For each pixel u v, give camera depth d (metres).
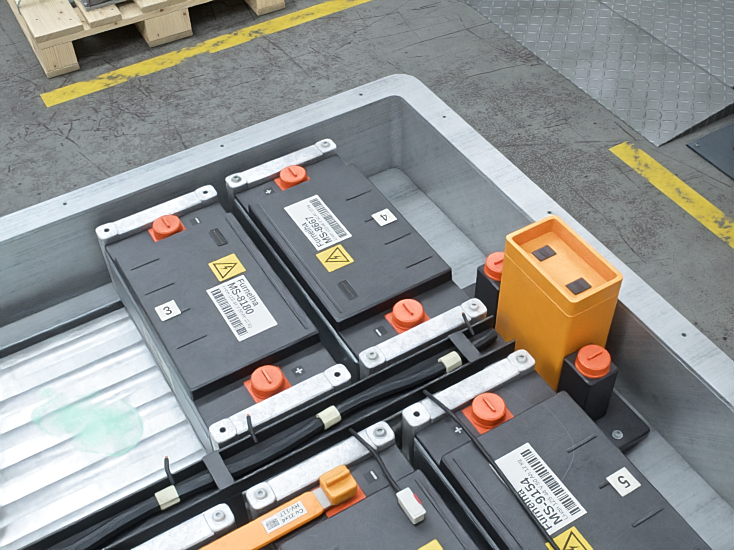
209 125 2.603
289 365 0.951
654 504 0.812
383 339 0.971
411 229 1.062
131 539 0.808
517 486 0.827
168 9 2.828
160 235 1.076
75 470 0.983
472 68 2.771
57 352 1.093
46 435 1.014
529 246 0.973
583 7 2.922
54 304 1.161
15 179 2.457
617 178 2.408
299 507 0.824
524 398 0.914
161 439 1.005
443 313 0.982
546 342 0.965
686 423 0.958
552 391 0.920
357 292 0.995
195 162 1.150
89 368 1.075
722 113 2.560
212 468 0.850
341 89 2.710
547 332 0.955
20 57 2.864
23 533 0.933
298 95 2.694
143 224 1.092
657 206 2.330
